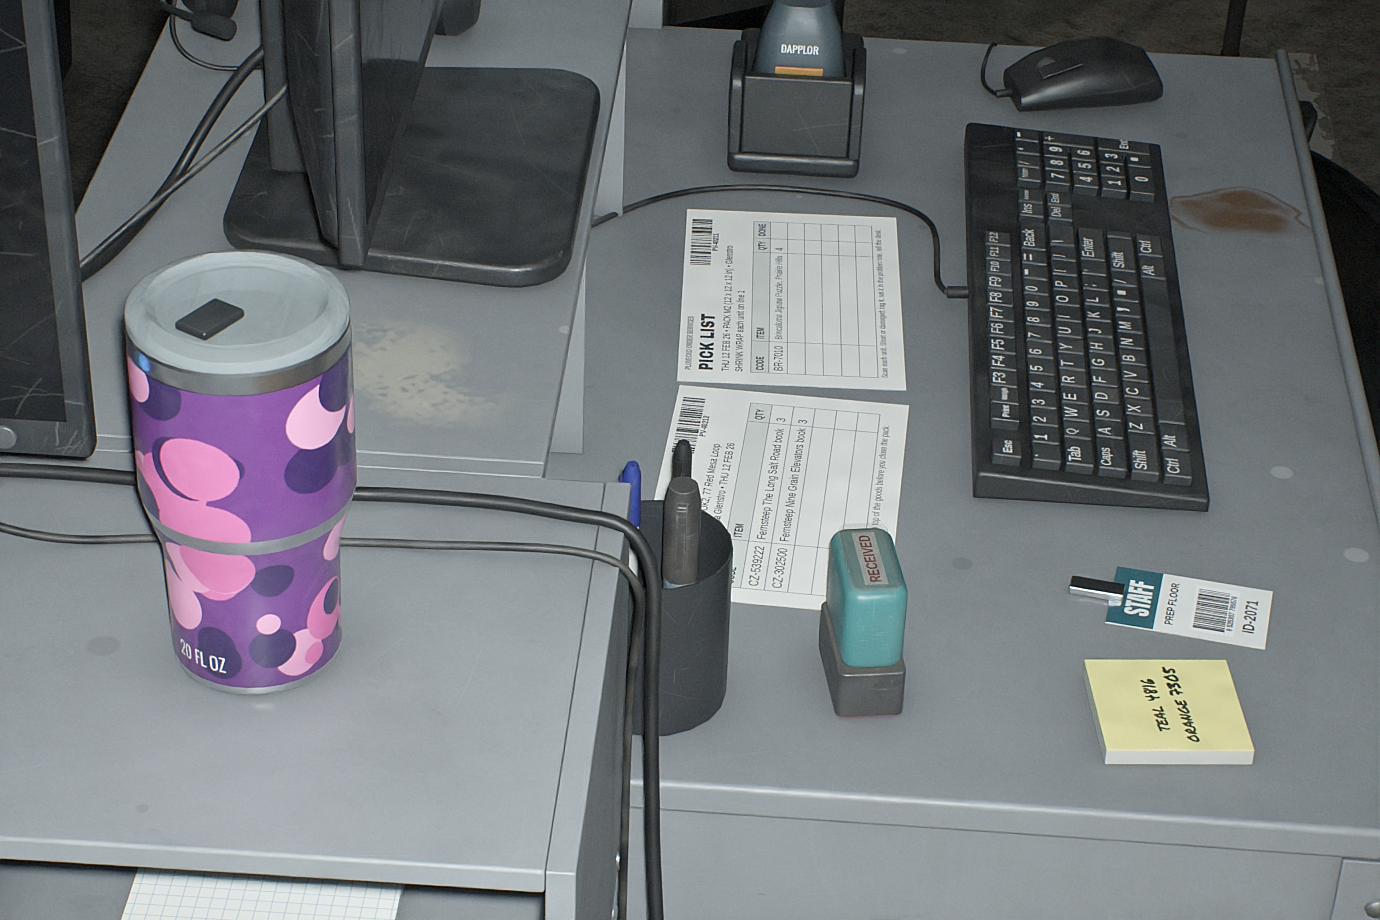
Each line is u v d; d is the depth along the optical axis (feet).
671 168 6.734
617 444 5.798
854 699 5.091
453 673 4.151
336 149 4.365
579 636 4.233
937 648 5.292
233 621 4.013
